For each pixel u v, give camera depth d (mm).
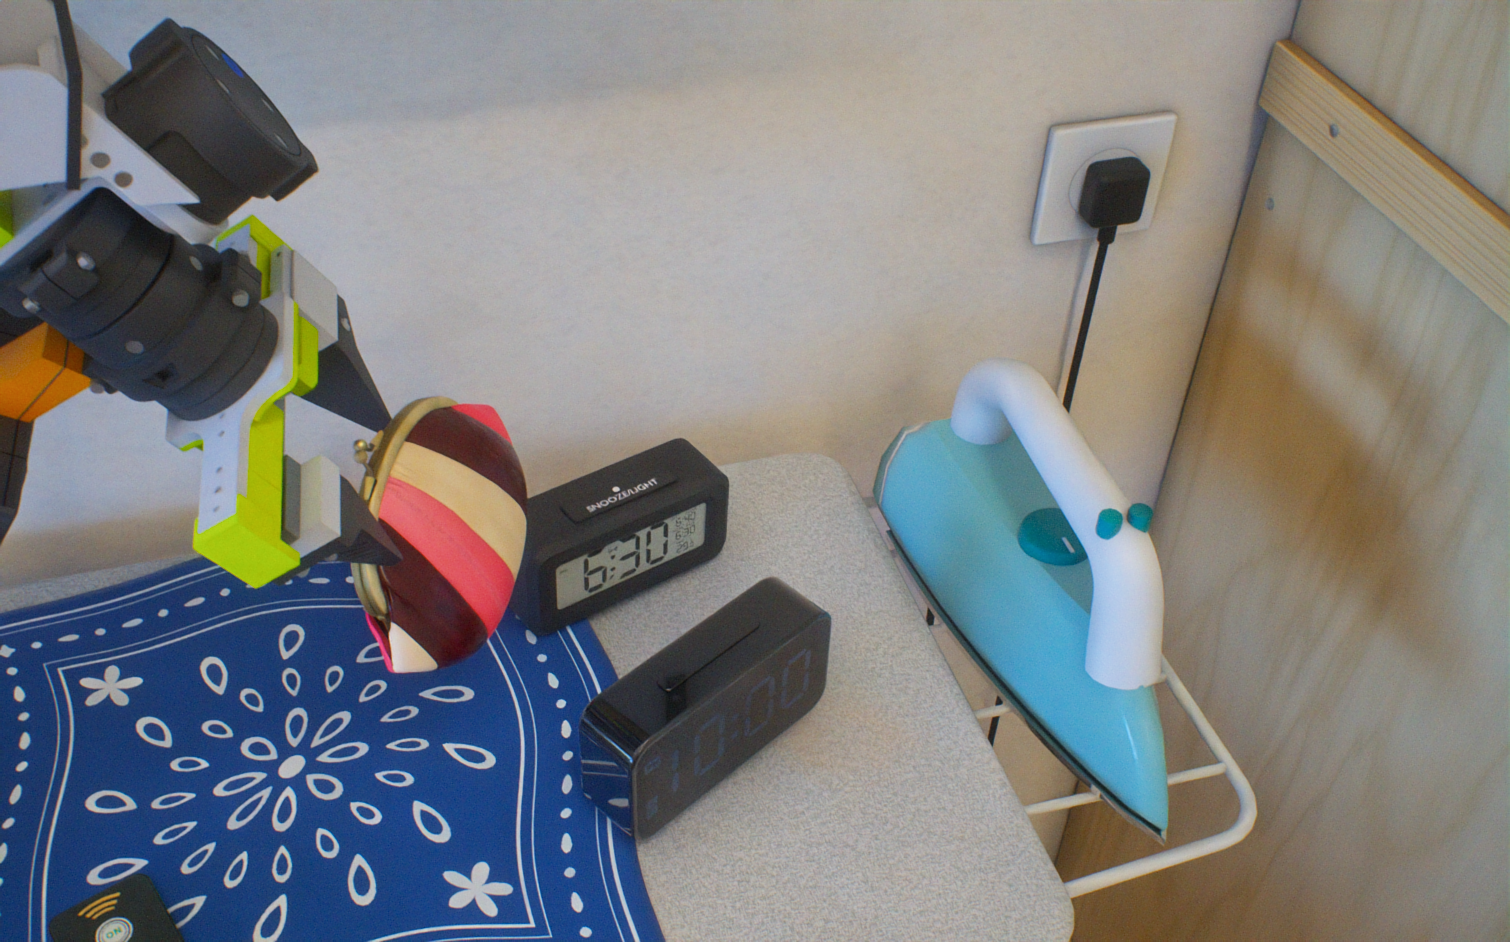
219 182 533
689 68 840
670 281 931
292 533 575
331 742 790
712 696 715
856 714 810
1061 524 832
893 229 951
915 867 739
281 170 541
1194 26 913
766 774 779
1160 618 755
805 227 932
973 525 852
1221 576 1120
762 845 746
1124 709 769
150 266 551
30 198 537
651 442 1014
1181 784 1238
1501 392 810
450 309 901
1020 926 715
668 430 1011
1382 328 896
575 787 770
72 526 932
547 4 794
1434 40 813
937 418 1073
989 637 842
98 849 738
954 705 816
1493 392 816
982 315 1020
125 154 506
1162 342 1083
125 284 546
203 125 518
